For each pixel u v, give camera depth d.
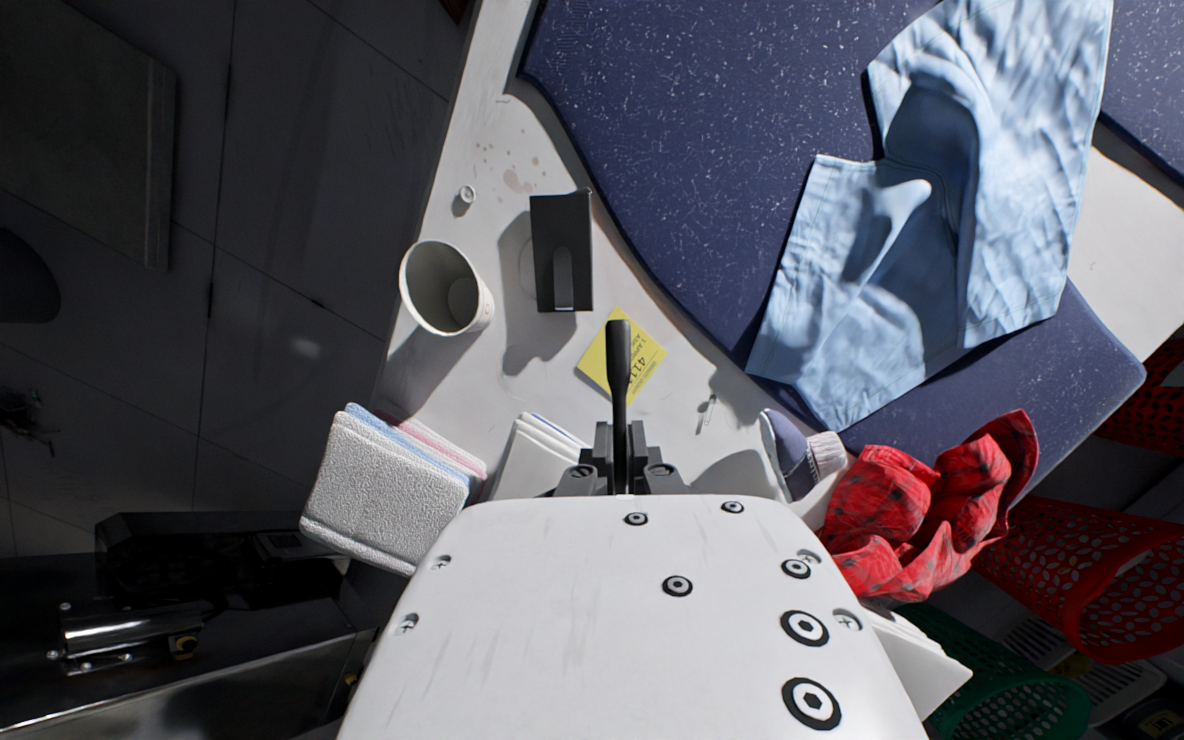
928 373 0.437
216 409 1.268
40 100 0.898
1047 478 1.346
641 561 0.080
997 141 0.350
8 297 1.038
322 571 1.314
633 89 0.341
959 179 0.364
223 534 1.132
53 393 1.251
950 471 0.462
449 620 0.070
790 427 0.414
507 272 0.405
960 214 0.376
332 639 1.182
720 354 0.436
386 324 1.159
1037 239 0.383
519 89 0.345
